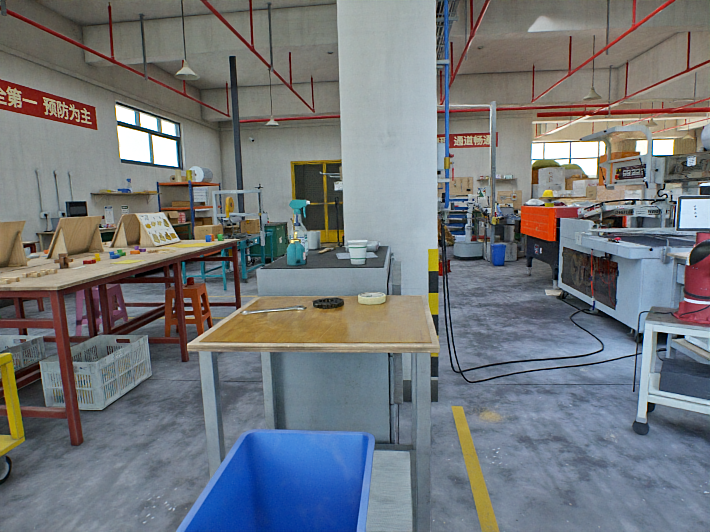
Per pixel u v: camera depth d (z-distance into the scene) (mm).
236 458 1017
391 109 2307
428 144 2316
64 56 6279
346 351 1064
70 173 6363
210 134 11308
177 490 1788
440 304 4814
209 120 10986
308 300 1545
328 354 1675
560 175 10485
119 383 2668
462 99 10161
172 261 3086
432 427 2237
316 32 6314
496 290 5436
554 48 8380
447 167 2348
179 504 1702
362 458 1080
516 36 6200
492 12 6049
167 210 9156
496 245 7515
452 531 1525
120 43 6605
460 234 9926
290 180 11878
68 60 6359
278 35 6370
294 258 1699
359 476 1086
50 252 3082
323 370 1687
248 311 1382
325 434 1085
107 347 3314
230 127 11823
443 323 4086
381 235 2410
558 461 1907
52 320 2049
